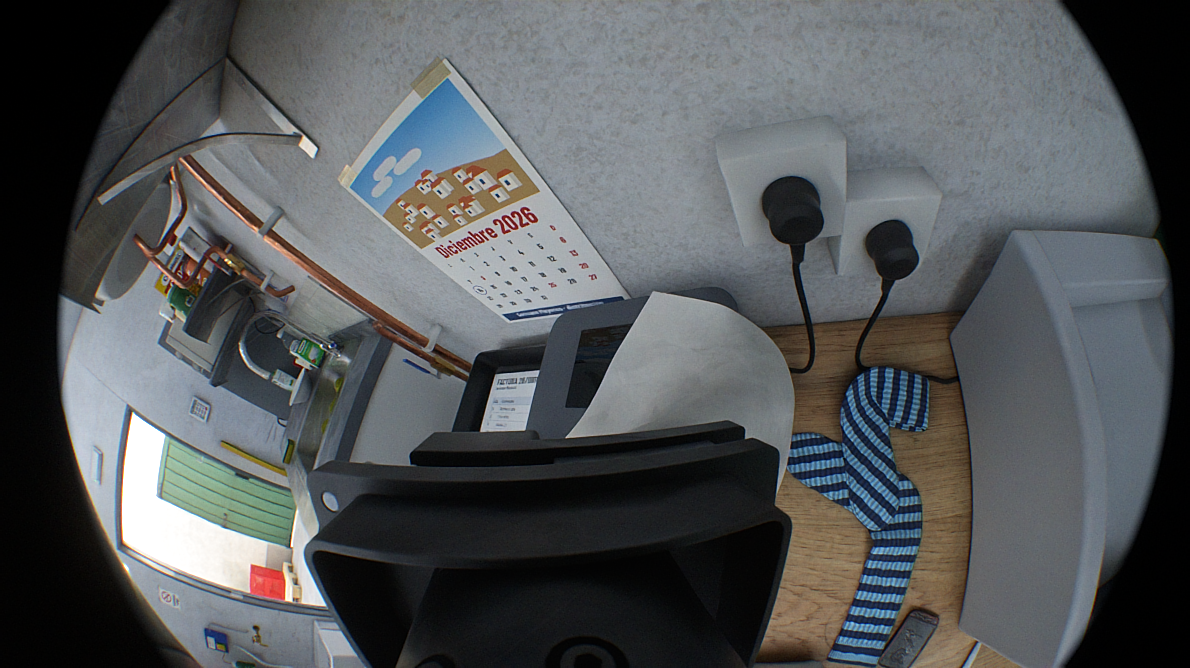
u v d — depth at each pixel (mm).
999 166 109
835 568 219
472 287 437
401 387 710
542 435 274
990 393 162
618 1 120
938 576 151
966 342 209
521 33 141
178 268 364
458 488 50
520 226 310
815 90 141
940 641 105
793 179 168
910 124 130
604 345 289
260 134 150
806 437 300
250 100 135
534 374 528
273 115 162
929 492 202
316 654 901
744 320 242
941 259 214
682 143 204
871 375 273
